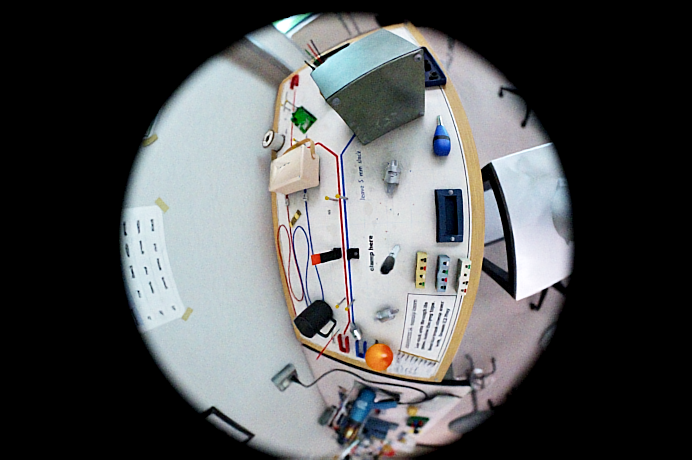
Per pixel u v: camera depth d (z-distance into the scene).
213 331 0.244
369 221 0.290
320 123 0.304
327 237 0.344
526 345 0.495
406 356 0.290
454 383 0.255
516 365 0.516
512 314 0.626
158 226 0.146
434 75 0.148
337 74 0.117
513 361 0.549
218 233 0.295
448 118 0.175
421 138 0.211
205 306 0.241
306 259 0.390
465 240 0.207
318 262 0.286
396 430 0.395
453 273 0.224
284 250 0.432
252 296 0.383
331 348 0.415
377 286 0.303
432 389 0.282
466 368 0.832
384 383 0.364
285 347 0.473
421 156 0.220
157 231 0.145
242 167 0.344
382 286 0.297
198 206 0.239
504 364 0.605
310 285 0.400
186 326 0.180
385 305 0.300
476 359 0.784
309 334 0.323
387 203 0.267
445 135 0.168
